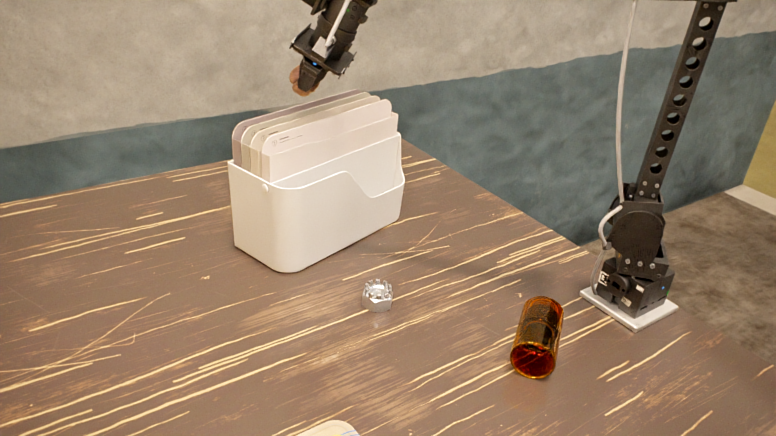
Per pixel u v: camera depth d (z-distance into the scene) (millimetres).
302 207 1060
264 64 1708
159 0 1482
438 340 1004
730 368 1004
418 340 1000
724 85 3208
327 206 1110
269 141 1039
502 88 2283
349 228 1189
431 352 979
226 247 1178
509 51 2219
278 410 856
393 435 836
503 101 2317
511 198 2608
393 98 2016
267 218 1079
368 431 838
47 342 930
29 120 1438
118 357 916
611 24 2475
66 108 1471
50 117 1460
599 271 1211
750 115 3530
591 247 3102
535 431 861
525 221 1353
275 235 1084
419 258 1199
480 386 925
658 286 1070
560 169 2716
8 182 1471
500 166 2475
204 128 1691
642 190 1011
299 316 1026
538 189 2689
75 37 1416
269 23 1664
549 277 1180
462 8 2013
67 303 1007
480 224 1326
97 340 942
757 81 3395
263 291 1074
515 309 1088
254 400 868
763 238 3320
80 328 961
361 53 1870
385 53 1920
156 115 1601
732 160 3658
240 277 1103
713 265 3051
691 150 3317
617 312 1087
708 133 3341
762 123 3666
